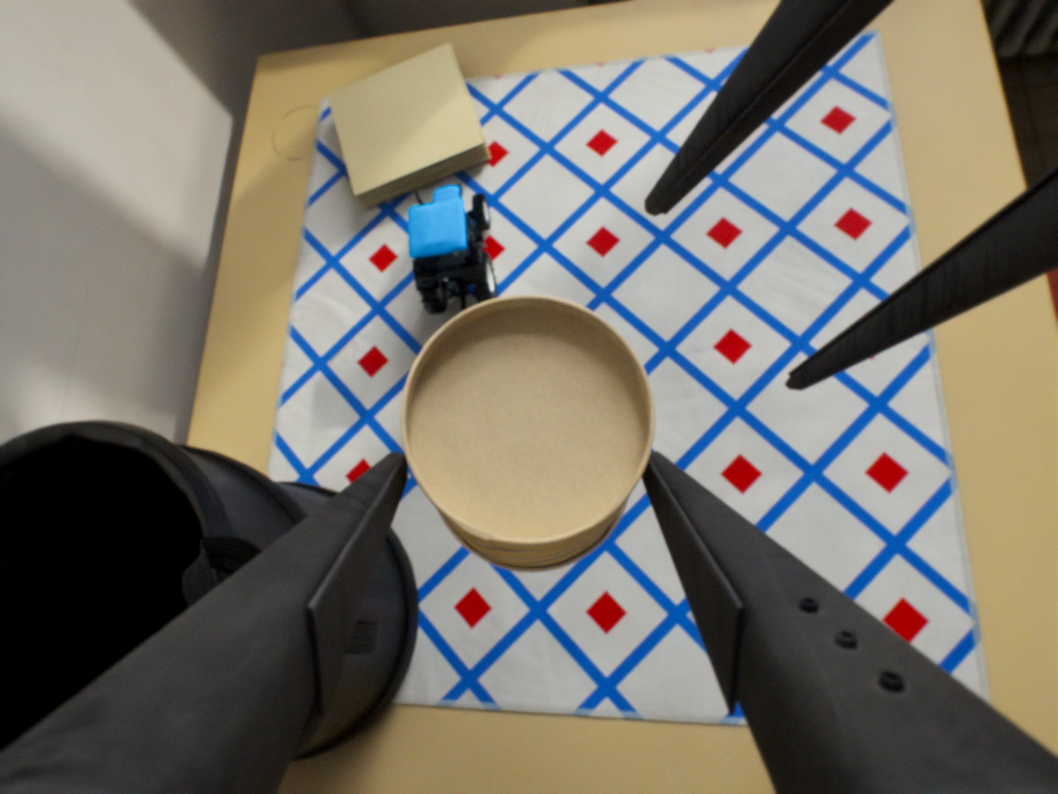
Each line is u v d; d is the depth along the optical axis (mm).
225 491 340
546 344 170
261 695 82
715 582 109
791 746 80
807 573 106
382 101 633
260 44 803
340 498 141
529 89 635
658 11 633
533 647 485
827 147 555
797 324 516
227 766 72
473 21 1072
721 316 530
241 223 658
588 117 612
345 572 116
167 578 506
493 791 463
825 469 481
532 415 166
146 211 613
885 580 452
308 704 98
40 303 502
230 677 80
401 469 169
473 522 160
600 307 553
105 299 563
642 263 558
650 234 564
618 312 549
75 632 427
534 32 656
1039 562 437
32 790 61
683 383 520
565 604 489
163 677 79
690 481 152
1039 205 134
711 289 539
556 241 580
